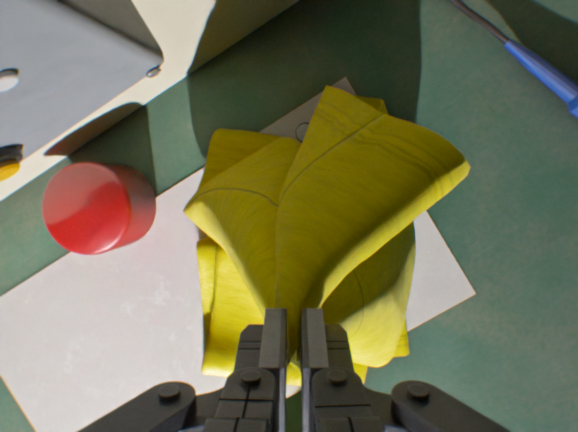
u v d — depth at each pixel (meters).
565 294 0.458
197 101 0.475
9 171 0.255
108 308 0.502
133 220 0.439
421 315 0.472
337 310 0.220
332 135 0.247
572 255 0.454
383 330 0.340
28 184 0.499
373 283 0.289
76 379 0.513
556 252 0.455
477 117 0.451
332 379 0.128
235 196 0.294
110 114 0.451
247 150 0.453
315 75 0.462
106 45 0.213
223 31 0.421
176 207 0.486
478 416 0.118
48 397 0.518
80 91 0.240
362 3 0.452
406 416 0.120
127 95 0.432
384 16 0.451
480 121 0.451
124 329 0.503
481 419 0.117
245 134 0.453
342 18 0.455
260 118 0.470
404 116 0.457
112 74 0.242
